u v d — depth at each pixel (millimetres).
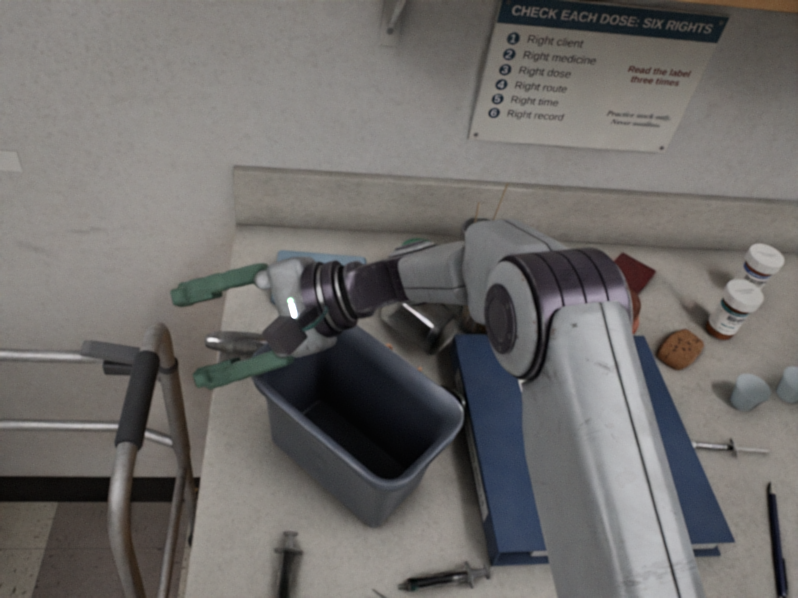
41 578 1547
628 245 1158
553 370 347
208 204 1069
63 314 1224
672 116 997
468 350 910
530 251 393
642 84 957
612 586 316
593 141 1020
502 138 1007
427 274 501
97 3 840
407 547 757
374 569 736
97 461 1573
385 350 760
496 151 1031
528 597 736
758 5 647
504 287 370
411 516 782
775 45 935
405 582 730
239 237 1057
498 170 1056
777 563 792
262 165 1023
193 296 662
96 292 1190
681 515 330
